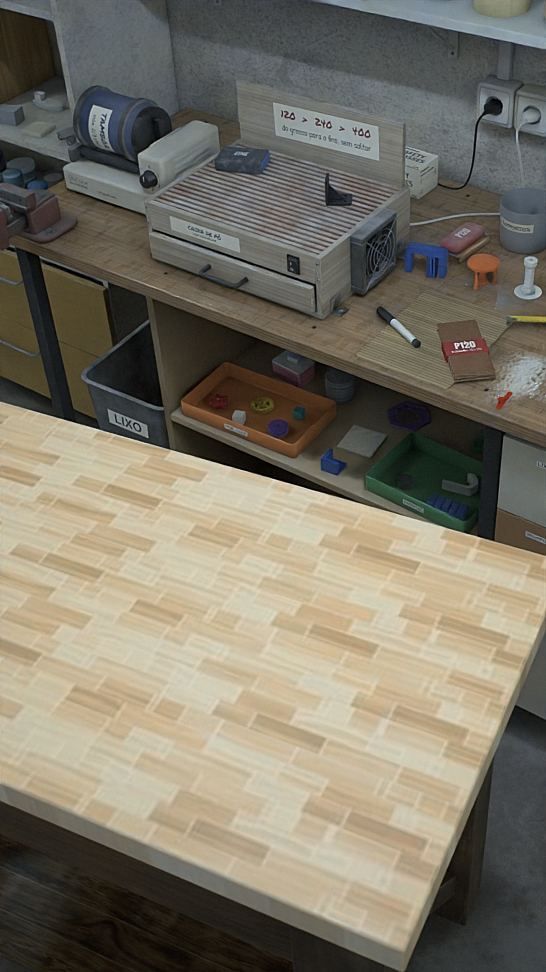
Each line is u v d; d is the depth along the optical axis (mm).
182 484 1846
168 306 2456
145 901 2166
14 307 3256
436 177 2536
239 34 2714
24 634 1630
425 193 2525
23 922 2147
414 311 2192
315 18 2565
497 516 2146
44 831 1625
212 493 1827
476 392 2008
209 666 1572
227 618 1634
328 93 2661
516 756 2523
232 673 1562
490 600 1636
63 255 2418
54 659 1594
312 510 1788
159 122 2440
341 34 2549
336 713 1505
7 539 1773
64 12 2536
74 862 1648
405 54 2483
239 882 1338
